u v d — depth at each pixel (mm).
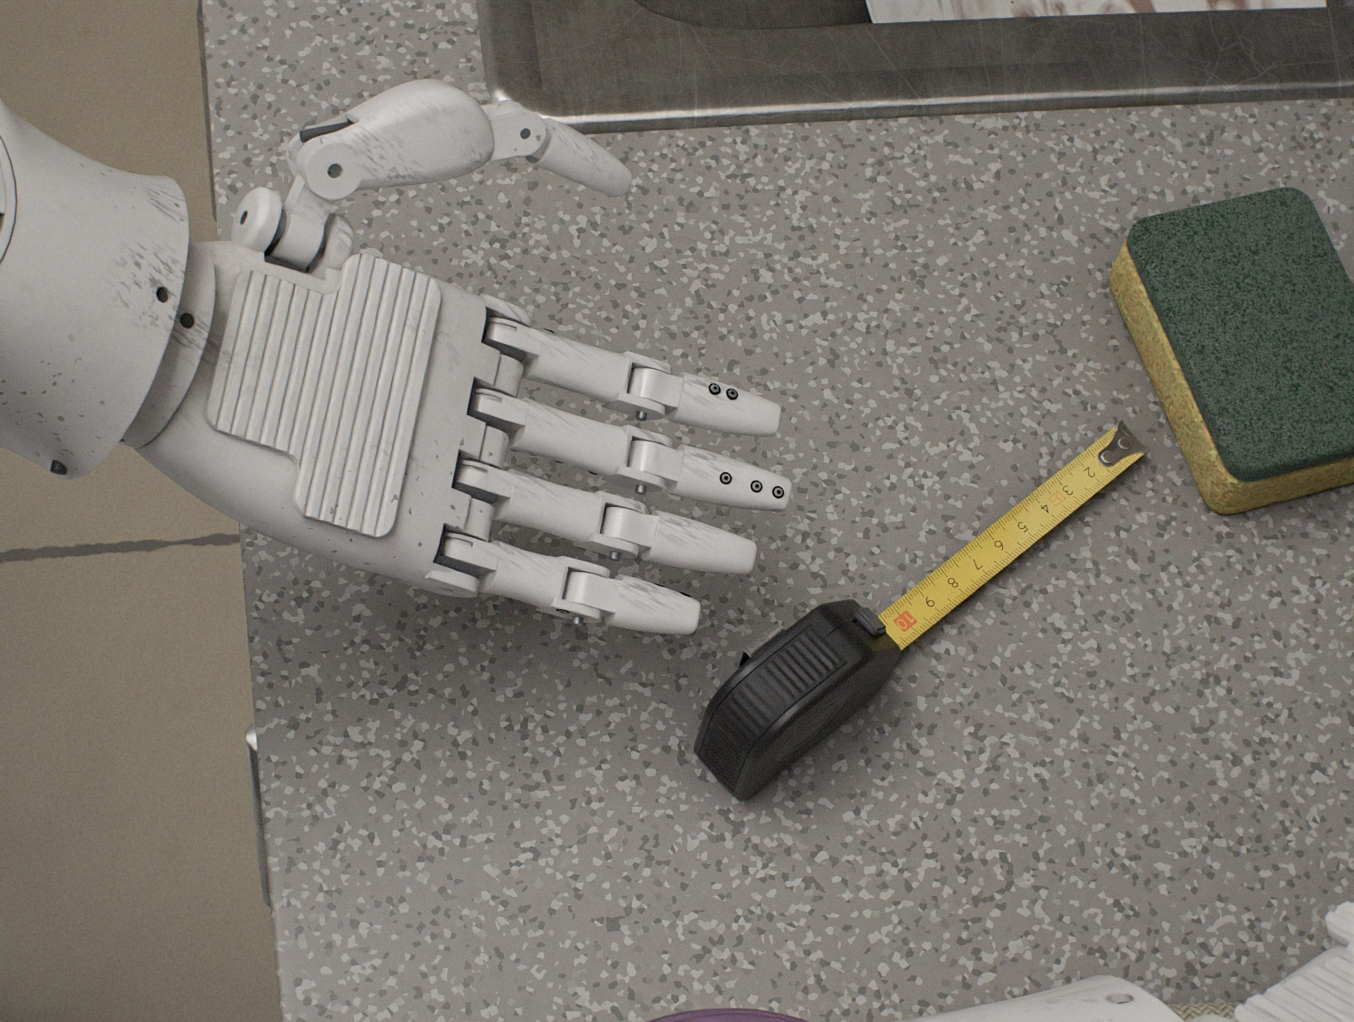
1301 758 818
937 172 896
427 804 784
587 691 804
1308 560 848
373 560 697
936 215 889
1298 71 926
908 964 777
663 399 747
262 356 672
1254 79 922
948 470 848
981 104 907
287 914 765
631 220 876
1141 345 868
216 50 889
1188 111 918
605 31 905
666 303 864
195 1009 1668
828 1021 768
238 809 1727
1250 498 841
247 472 672
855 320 869
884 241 883
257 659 798
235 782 1735
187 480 675
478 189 876
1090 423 861
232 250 677
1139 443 850
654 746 799
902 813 797
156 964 1678
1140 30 928
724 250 875
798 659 760
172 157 1932
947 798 801
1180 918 792
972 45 918
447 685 800
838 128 900
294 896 768
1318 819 810
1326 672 831
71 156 627
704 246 875
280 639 801
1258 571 844
